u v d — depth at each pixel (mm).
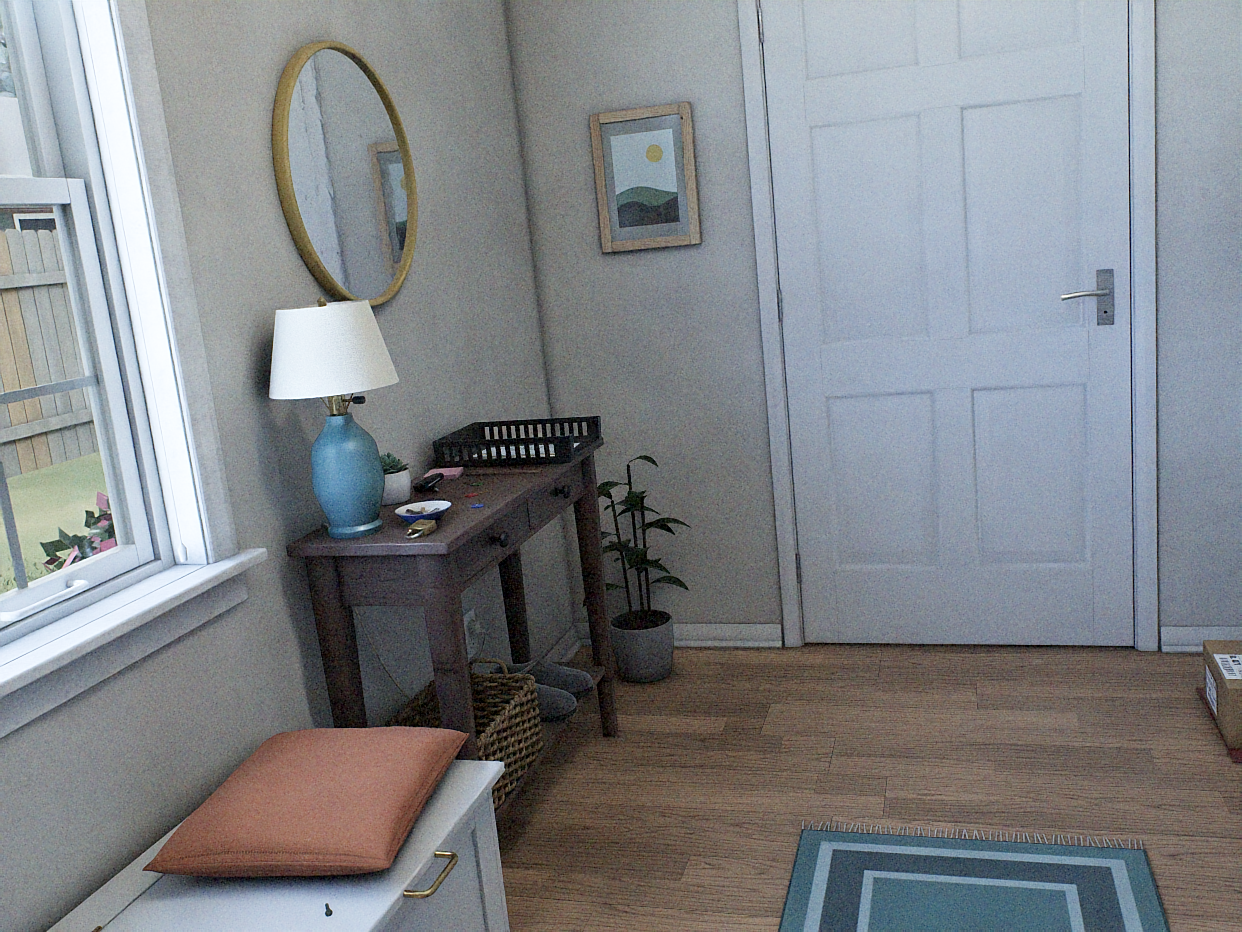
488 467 2621
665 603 3585
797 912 2145
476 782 1837
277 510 2114
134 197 1798
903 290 3184
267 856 1564
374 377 2008
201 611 1872
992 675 3130
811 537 3408
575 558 3638
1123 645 3221
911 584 3354
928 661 3269
